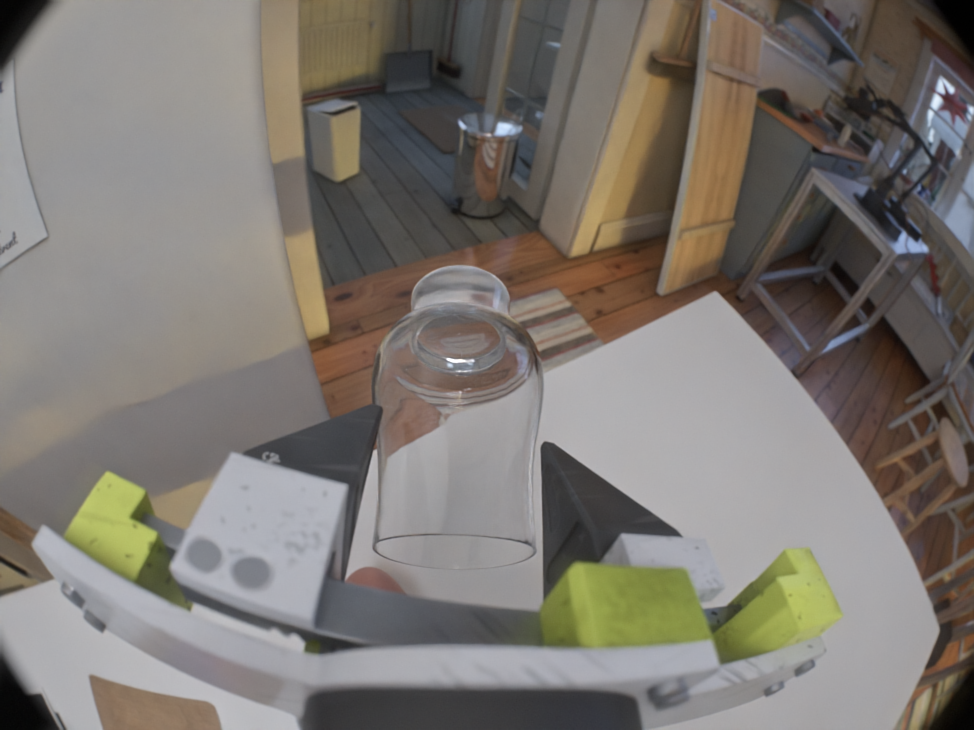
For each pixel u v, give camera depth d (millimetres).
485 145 1520
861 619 285
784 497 379
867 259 1808
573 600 54
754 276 1643
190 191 246
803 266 2152
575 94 1321
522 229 1797
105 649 184
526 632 59
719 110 1215
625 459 386
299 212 950
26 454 259
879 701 203
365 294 1448
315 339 1305
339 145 1709
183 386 374
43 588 183
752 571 326
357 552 303
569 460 131
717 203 1524
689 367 468
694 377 460
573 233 1639
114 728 131
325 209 1717
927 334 1525
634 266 1769
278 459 84
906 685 203
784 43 1226
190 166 231
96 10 89
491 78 1677
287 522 60
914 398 1531
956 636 521
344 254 1557
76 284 221
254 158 260
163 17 133
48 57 83
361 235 1635
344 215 1704
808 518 365
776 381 480
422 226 1716
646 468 383
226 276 321
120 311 269
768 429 431
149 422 374
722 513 362
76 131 145
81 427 308
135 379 326
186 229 265
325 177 1877
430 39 2699
